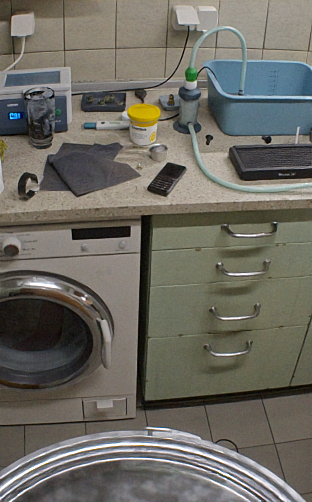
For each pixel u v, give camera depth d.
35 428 1.911
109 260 1.488
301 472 1.813
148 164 1.491
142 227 1.652
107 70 1.773
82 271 1.500
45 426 1.919
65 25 1.658
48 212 1.339
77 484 0.815
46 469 0.846
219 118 1.620
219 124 1.633
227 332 1.730
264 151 1.512
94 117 1.671
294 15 1.716
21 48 1.684
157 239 1.469
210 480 0.829
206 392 1.906
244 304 1.660
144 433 0.886
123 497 0.803
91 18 1.655
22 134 1.590
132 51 1.742
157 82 1.805
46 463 0.847
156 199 1.380
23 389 1.702
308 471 1.815
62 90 1.541
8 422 1.885
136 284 1.552
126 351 1.718
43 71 1.613
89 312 1.531
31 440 1.874
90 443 0.875
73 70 1.757
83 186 1.395
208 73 1.623
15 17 1.567
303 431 1.935
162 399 2.001
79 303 1.507
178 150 1.548
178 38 1.732
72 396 1.826
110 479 0.825
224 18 1.704
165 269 1.537
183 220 1.442
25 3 1.593
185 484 0.823
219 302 1.641
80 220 1.395
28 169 1.459
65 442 0.867
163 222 1.438
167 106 1.698
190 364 1.801
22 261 1.454
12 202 1.354
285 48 1.789
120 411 1.910
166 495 0.808
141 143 1.555
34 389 1.707
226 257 1.537
